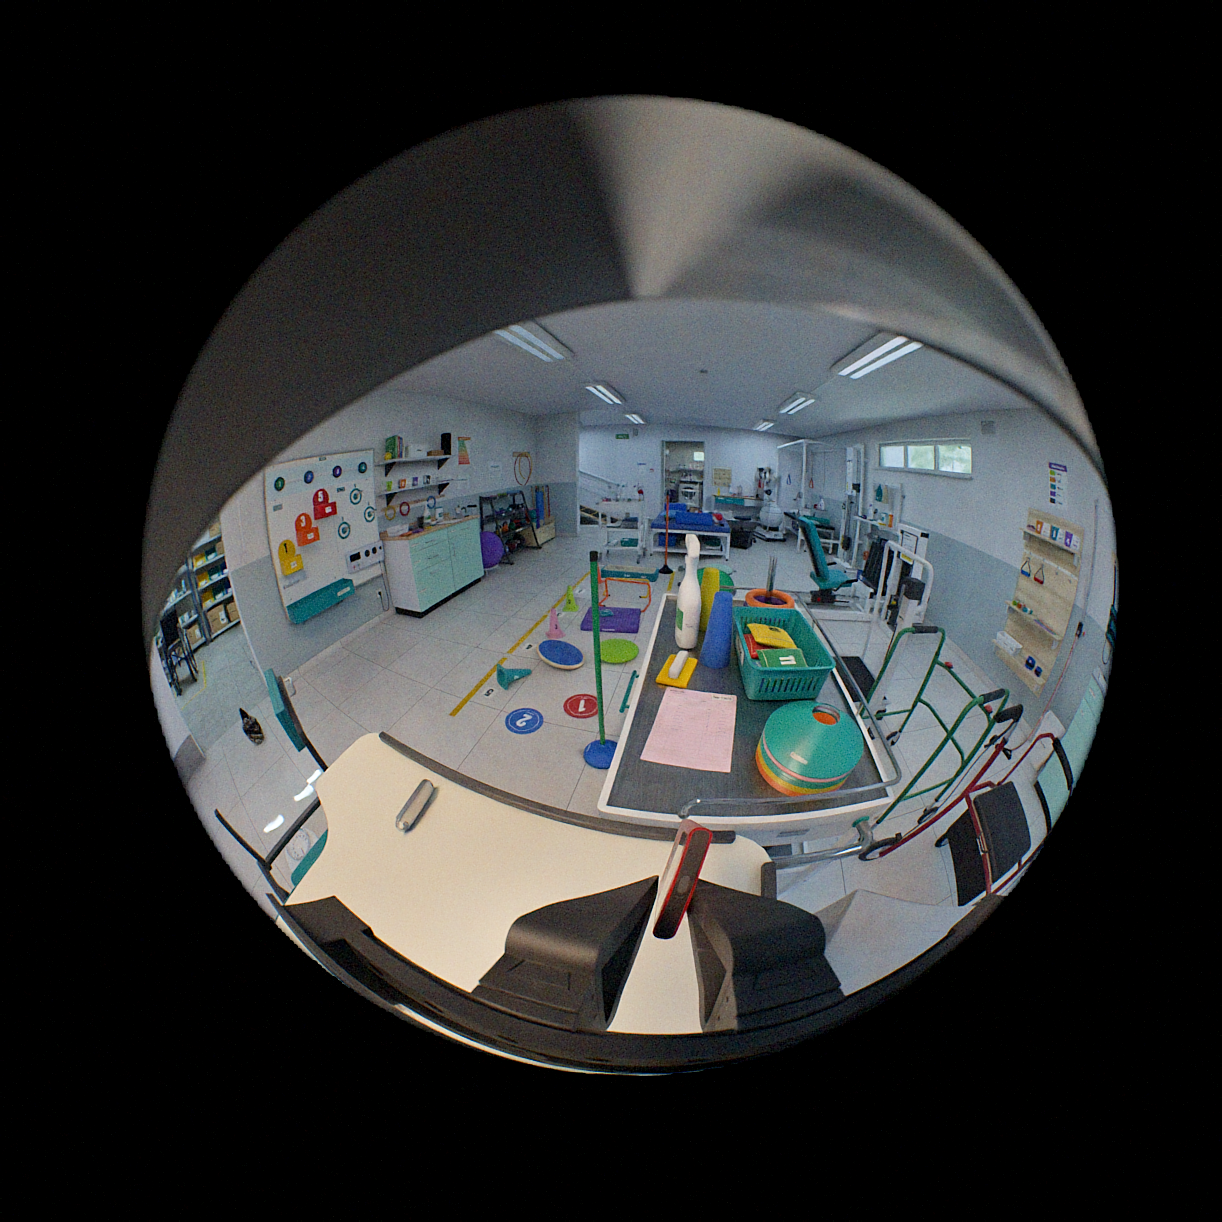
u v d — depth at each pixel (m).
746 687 0.614
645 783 0.425
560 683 2.024
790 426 5.432
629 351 2.425
